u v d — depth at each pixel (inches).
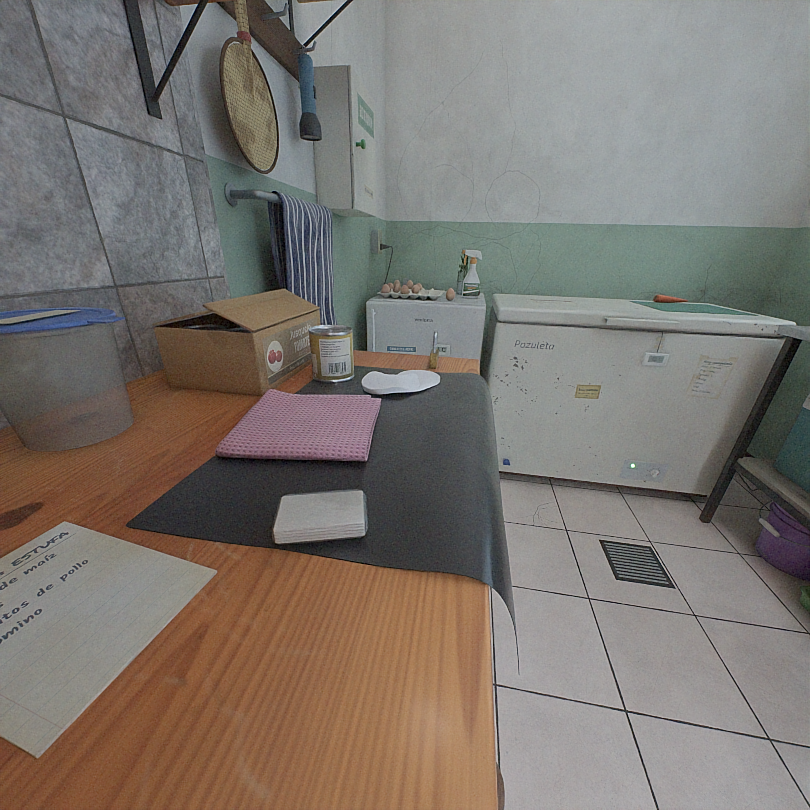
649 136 65.99
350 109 40.68
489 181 73.36
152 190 21.80
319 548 9.90
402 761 5.82
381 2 62.50
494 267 79.97
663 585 48.86
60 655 7.09
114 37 18.68
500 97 67.43
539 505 64.04
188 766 5.69
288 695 6.65
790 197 66.02
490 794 5.50
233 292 31.13
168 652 7.29
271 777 5.60
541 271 78.64
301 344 23.97
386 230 80.69
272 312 21.47
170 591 8.49
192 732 6.10
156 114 21.35
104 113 18.59
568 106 66.24
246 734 6.09
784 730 33.95
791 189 65.52
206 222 26.44
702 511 61.02
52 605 8.07
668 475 64.08
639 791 29.84
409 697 6.67
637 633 42.56
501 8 62.31
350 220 57.99
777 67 59.36
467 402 19.49
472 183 74.03
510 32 63.40
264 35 30.69
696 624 43.78
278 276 34.15
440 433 16.20
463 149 71.86
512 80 66.10
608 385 59.29
